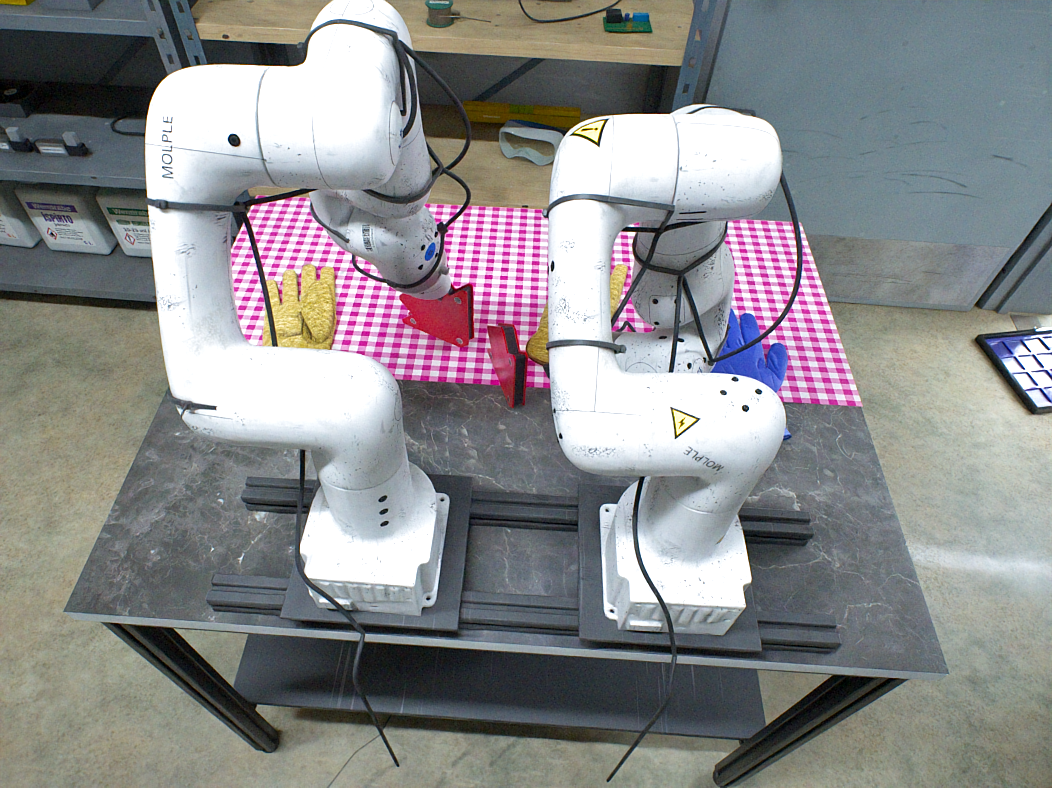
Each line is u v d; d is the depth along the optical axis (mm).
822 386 921
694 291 642
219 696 1023
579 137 507
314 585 630
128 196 1834
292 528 782
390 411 524
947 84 1552
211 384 504
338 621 679
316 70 454
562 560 761
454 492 772
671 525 597
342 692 1155
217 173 468
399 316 994
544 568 755
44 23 1335
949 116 1609
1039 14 1424
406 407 892
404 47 488
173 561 755
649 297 654
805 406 900
